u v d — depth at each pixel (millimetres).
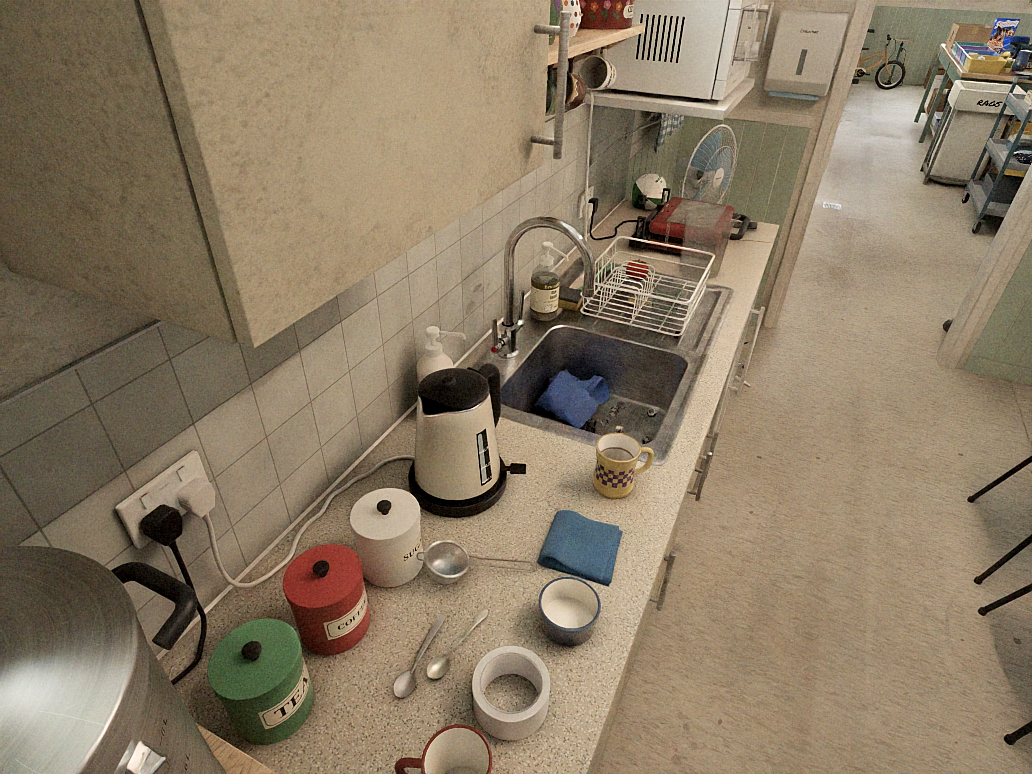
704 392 1396
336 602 802
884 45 9870
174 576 843
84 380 656
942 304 3723
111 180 437
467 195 706
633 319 1619
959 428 2751
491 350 1433
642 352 1566
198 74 371
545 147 1602
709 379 1439
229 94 393
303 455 1029
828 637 1898
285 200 460
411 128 576
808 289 3849
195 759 453
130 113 393
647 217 2174
